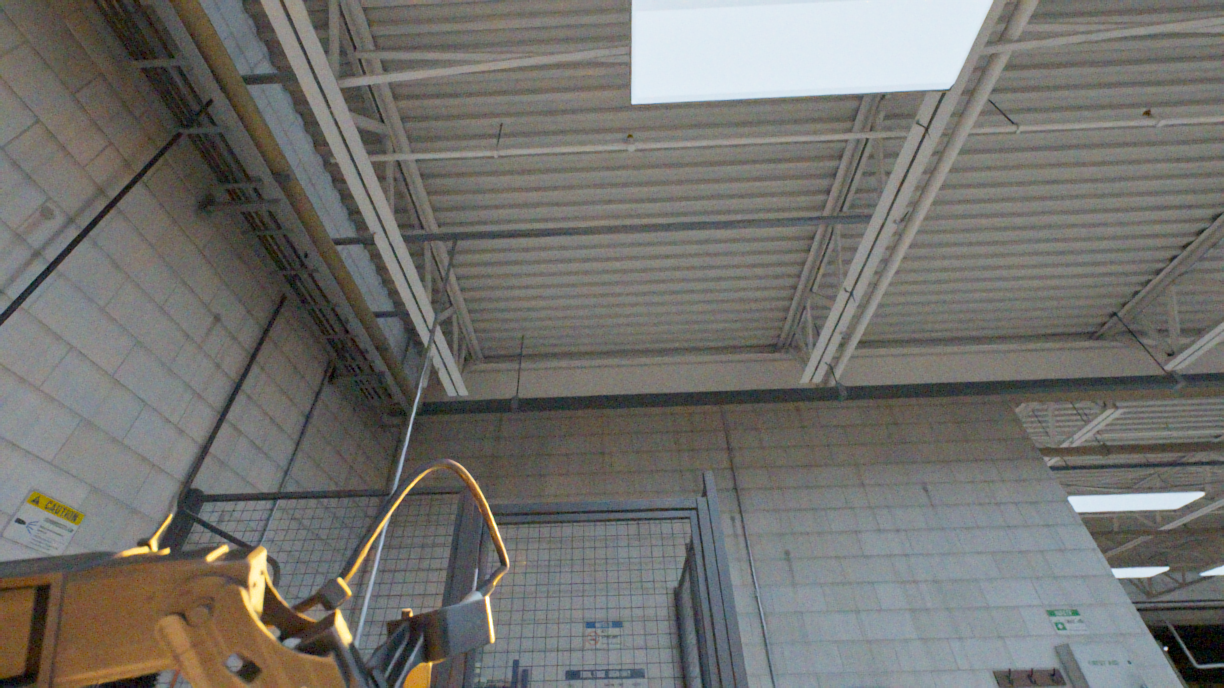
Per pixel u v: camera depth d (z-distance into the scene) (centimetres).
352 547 416.3
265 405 319.0
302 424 356.0
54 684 18.4
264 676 20.4
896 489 458.7
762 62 238.9
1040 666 372.0
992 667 372.8
